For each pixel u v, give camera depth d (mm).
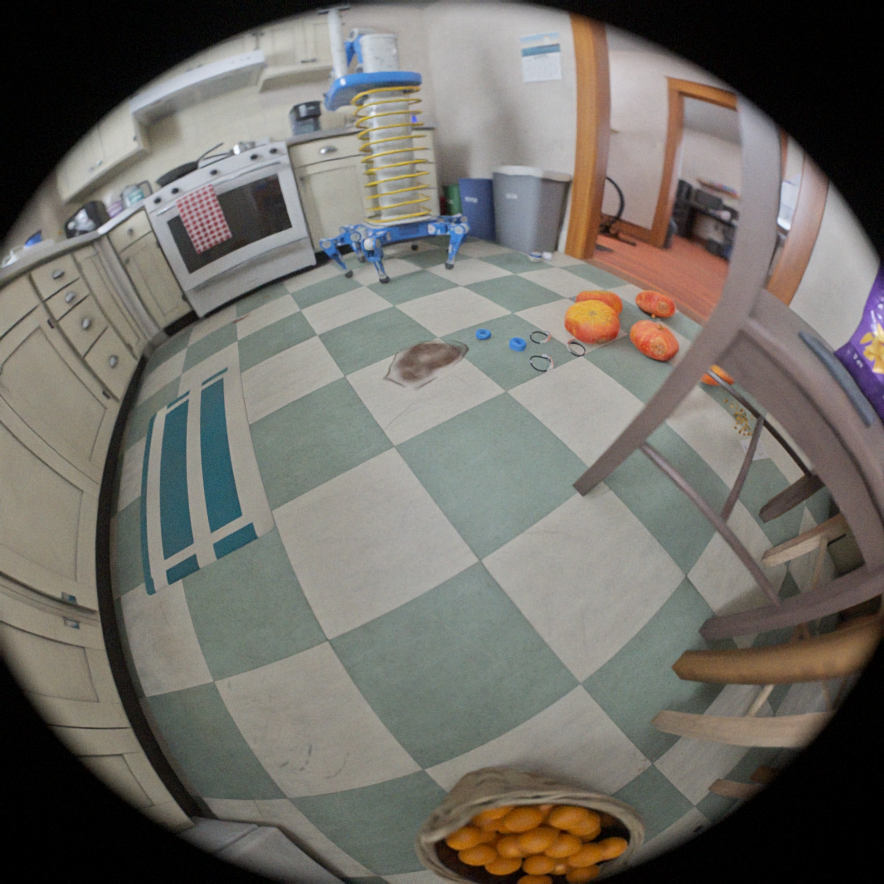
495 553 493
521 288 1069
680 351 817
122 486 621
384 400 722
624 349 813
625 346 823
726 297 153
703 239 2762
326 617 437
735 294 143
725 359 193
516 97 678
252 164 709
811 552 329
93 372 558
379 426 675
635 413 655
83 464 438
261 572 484
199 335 1143
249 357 918
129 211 480
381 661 391
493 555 492
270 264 1237
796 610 138
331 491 584
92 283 502
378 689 361
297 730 299
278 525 543
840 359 125
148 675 301
